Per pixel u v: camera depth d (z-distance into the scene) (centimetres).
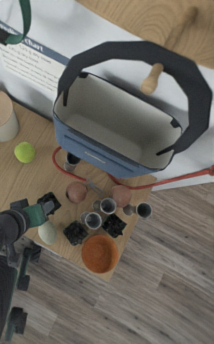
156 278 143.7
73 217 67.3
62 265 141.7
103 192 68.2
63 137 41.4
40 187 68.0
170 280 144.0
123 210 68.0
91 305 139.2
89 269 60.2
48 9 33.4
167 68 22.7
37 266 140.8
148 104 37.7
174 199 151.8
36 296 138.2
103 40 33.1
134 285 142.3
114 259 62.3
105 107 44.6
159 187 79.3
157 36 27.0
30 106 73.4
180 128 37.5
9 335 112.3
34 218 42.6
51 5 32.6
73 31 34.4
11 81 62.7
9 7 37.5
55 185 68.4
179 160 56.1
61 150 70.1
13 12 37.8
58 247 65.8
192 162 53.6
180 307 142.0
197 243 148.4
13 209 42.3
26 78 56.2
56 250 65.6
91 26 32.0
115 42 23.0
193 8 23.9
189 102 25.5
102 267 62.7
